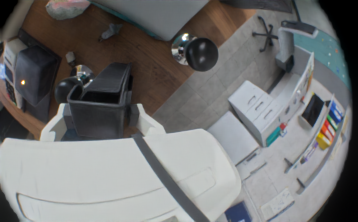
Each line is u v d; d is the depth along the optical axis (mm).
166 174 60
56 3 52
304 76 666
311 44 574
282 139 1153
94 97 122
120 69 153
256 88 1234
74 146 52
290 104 862
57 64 141
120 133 96
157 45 187
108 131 90
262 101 1078
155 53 194
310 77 719
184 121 1617
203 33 186
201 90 1378
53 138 52
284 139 1124
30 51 73
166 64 211
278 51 1223
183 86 1295
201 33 186
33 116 178
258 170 1175
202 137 104
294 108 1000
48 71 116
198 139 100
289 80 1277
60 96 111
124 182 52
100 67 183
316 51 495
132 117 107
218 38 196
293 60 1015
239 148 1283
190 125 1693
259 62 1297
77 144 54
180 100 1397
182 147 87
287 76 1368
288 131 1110
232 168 80
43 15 68
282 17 808
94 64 176
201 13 161
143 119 107
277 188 847
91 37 146
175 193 51
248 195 1131
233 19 172
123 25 151
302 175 597
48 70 114
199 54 128
